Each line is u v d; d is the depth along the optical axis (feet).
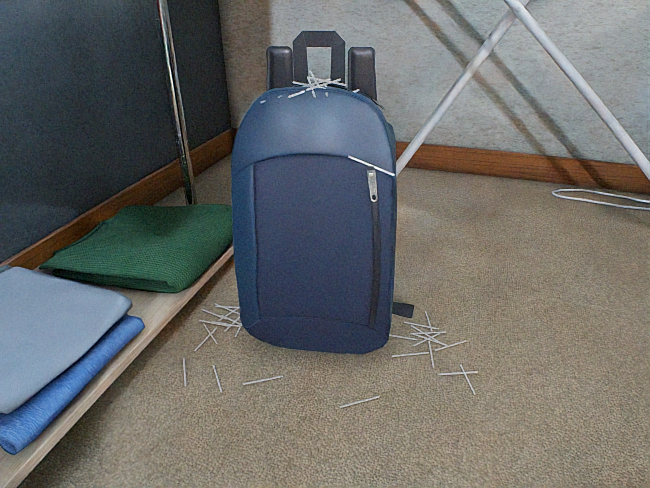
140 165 3.968
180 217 2.875
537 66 4.126
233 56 4.963
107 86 3.454
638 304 2.835
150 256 2.468
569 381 2.294
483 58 3.128
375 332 2.323
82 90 3.230
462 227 3.756
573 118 4.245
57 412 1.675
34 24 2.770
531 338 2.582
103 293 2.109
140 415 2.137
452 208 4.068
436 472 1.876
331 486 1.829
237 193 2.038
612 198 4.248
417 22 4.254
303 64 2.042
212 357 2.478
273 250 2.101
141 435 2.040
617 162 4.309
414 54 4.403
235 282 3.097
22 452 1.608
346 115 1.887
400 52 4.433
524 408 2.154
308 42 1.992
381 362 2.438
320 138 1.914
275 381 2.327
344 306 2.223
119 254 2.522
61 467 1.890
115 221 3.037
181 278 2.375
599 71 3.987
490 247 3.472
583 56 3.970
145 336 2.169
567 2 3.808
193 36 4.405
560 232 3.671
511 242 3.536
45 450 1.651
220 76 4.995
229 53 4.959
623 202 4.170
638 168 4.239
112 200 3.648
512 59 4.163
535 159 4.500
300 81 2.082
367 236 2.022
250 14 4.683
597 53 3.923
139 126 3.877
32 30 2.764
